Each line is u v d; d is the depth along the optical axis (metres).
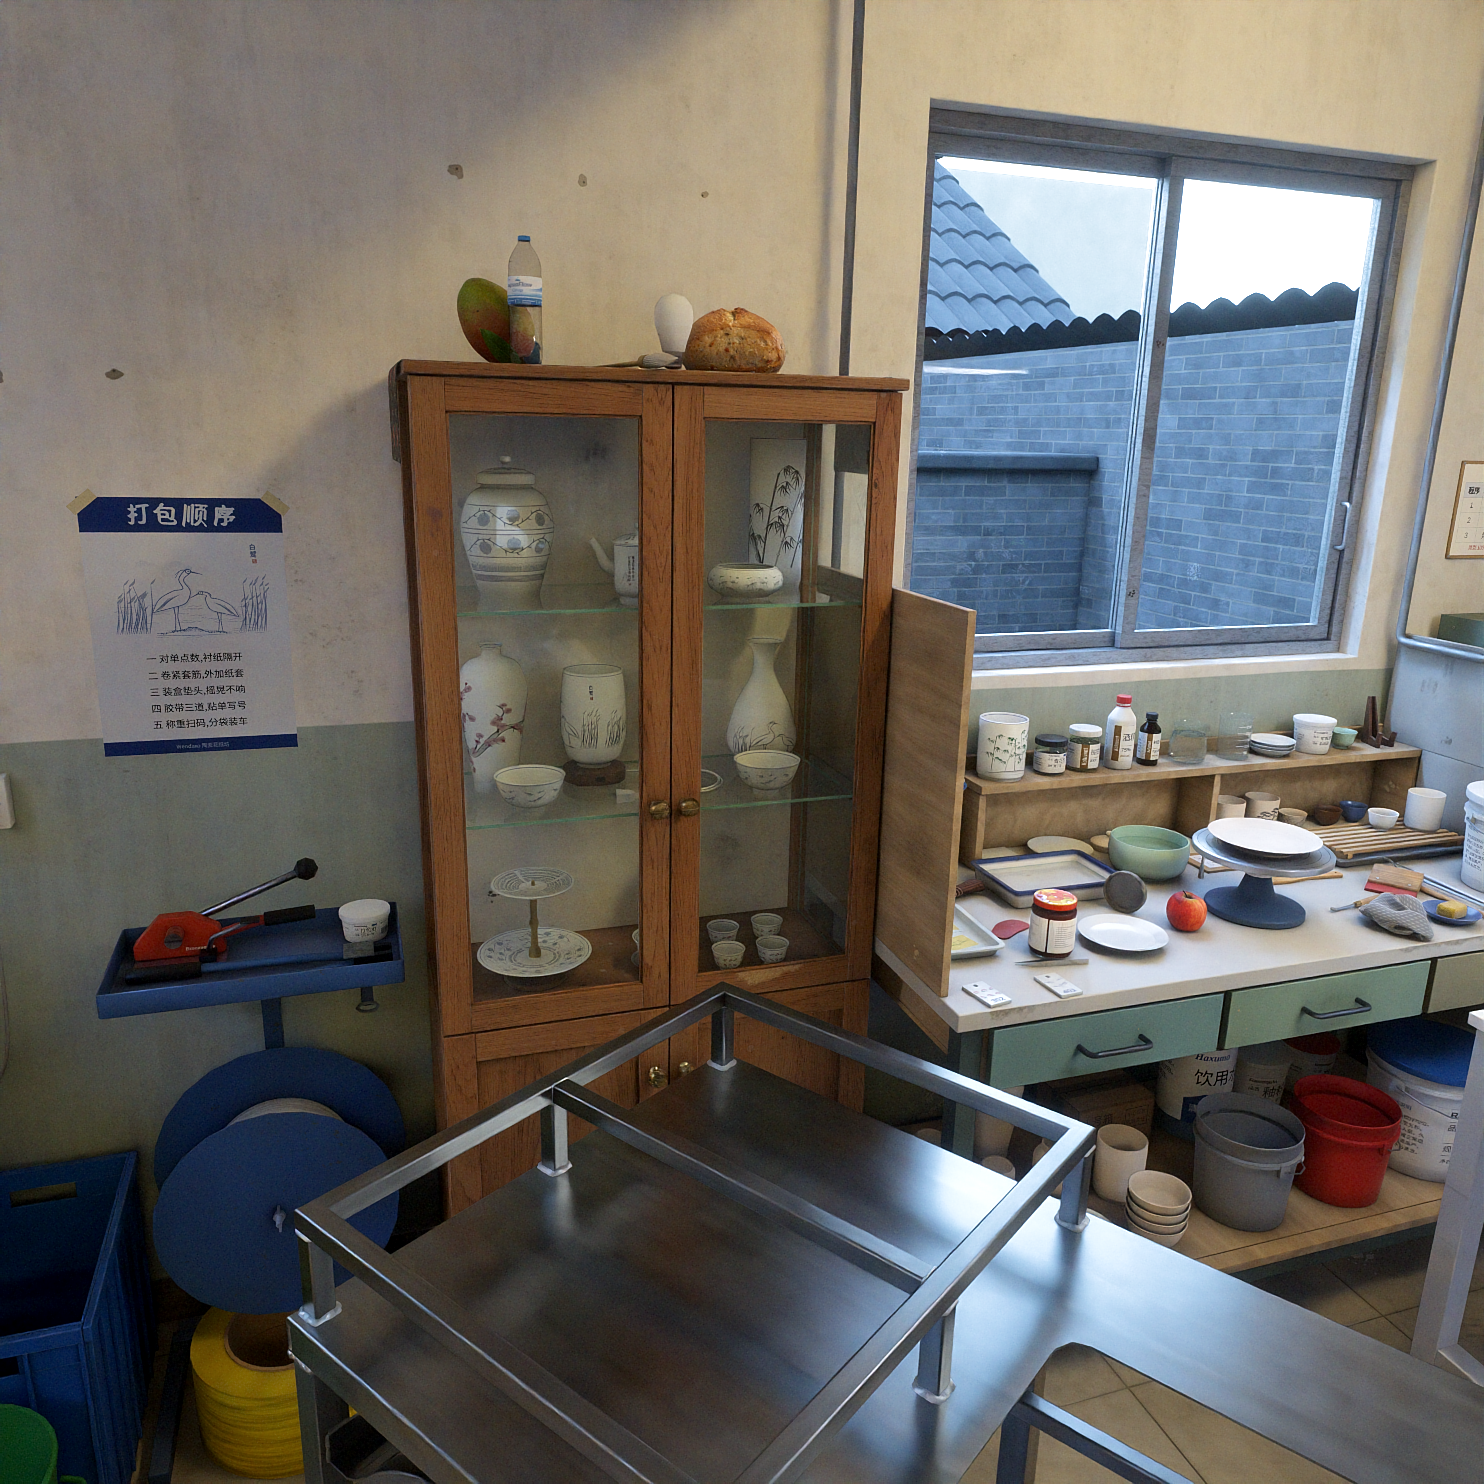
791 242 2.090
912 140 2.113
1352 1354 1.204
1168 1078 2.588
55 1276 2.054
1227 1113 2.424
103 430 1.824
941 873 1.831
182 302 1.814
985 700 2.464
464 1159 1.933
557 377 1.659
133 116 1.733
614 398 1.697
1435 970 2.137
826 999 2.082
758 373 1.750
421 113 1.852
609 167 1.961
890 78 2.072
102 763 1.945
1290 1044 2.753
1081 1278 1.304
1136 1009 1.926
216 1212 1.894
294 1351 1.222
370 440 1.951
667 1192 1.434
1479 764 2.573
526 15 1.864
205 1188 1.878
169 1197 1.863
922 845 1.887
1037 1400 1.402
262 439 1.898
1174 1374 1.173
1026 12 2.120
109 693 1.920
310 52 1.784
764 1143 1.537
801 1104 1.627
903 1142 1.546
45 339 1.769
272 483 1.920
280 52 1.771
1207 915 2.208
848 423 1.825
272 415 1.894
